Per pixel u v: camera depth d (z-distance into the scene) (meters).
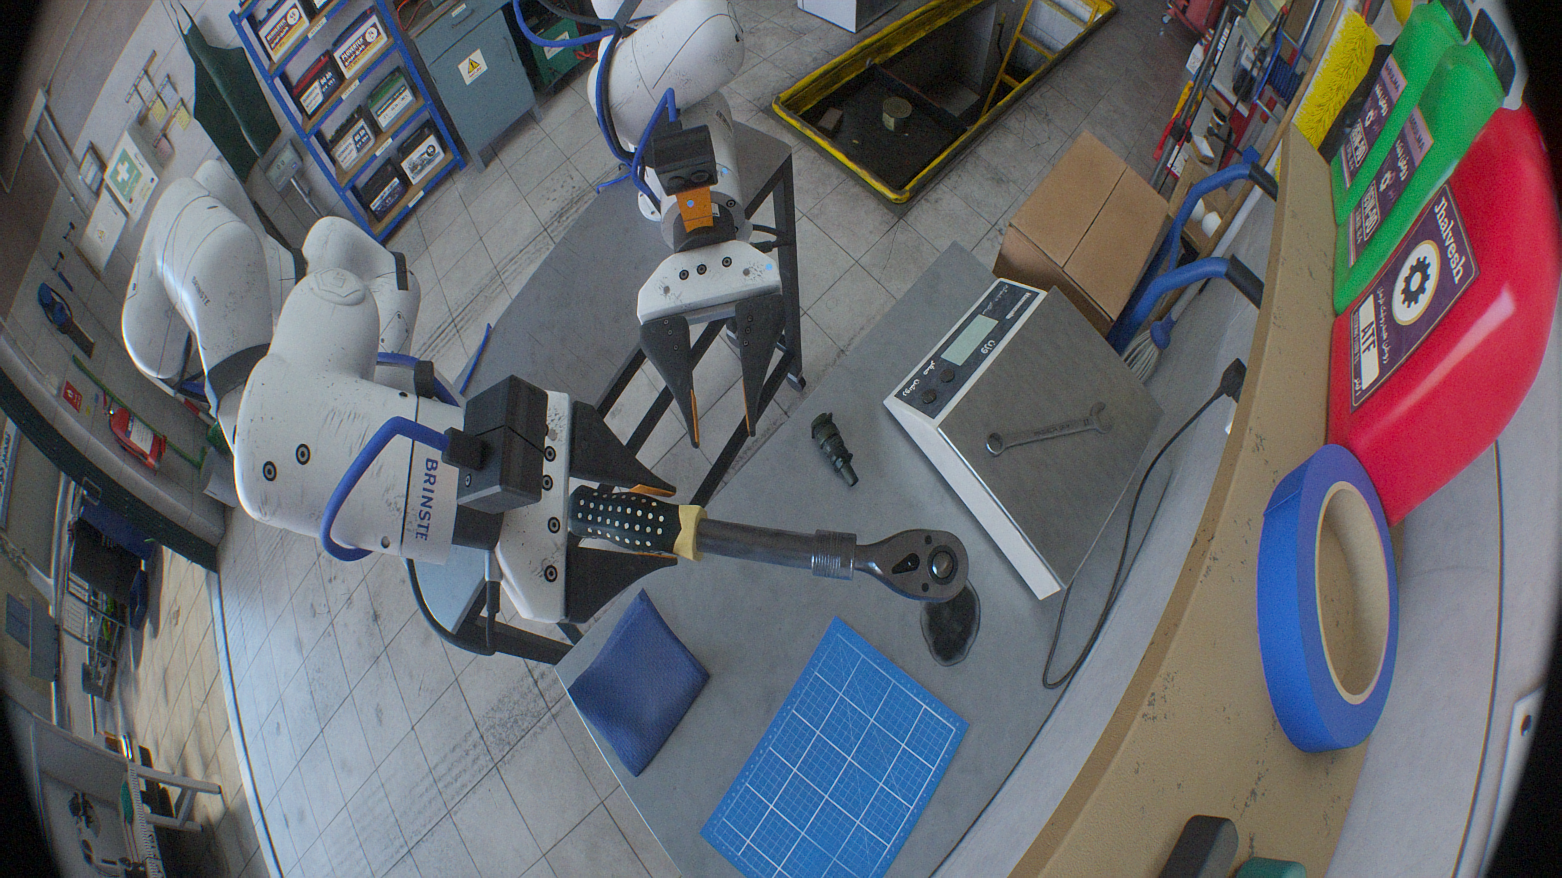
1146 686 0.134
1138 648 0.447
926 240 1.923
